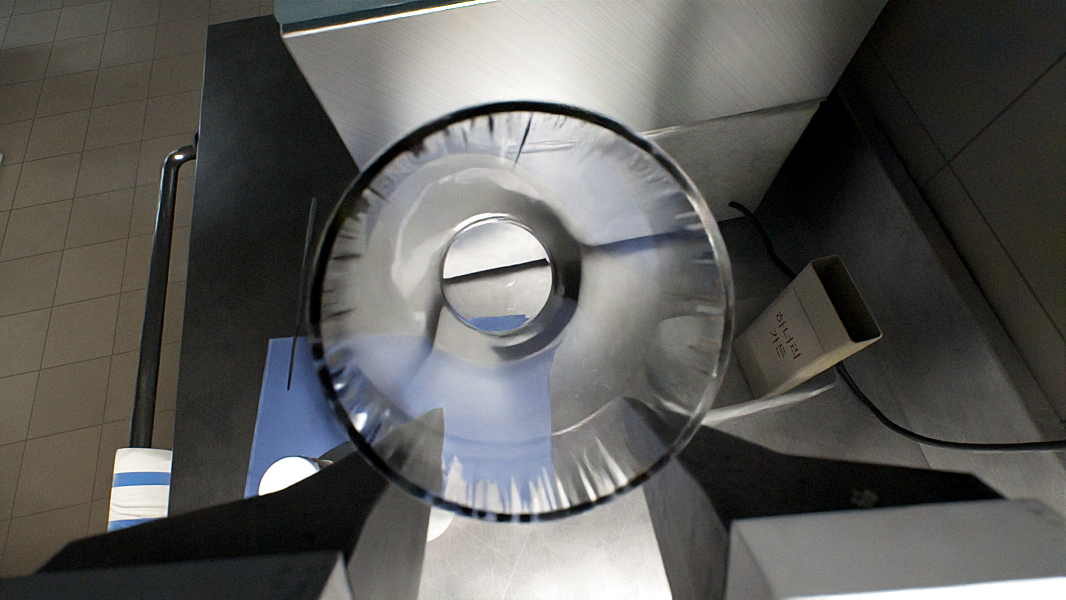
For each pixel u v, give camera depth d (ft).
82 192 5.417
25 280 5.010
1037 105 1.045
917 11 1.273
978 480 0.218
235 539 0.204
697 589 0.237
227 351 1.663
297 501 0.233
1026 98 1.063
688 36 1.003
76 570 0.192
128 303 4.872
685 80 1.109
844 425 1.510
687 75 1.096
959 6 1.164
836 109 1.528
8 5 6.665
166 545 0.202
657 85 1.105
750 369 1.512
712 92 1.160
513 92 1.038
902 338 1.454
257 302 1.731
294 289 1.746
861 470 0.232
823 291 1.068
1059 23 0.976
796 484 0.221
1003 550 0.172
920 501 0.207
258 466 1.507
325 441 1.530
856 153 1.483
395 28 0.858
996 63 1.109
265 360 1.647
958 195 1.266
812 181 1.716
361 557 0.203
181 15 6.484
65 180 5.488
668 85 1.111
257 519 0.217
